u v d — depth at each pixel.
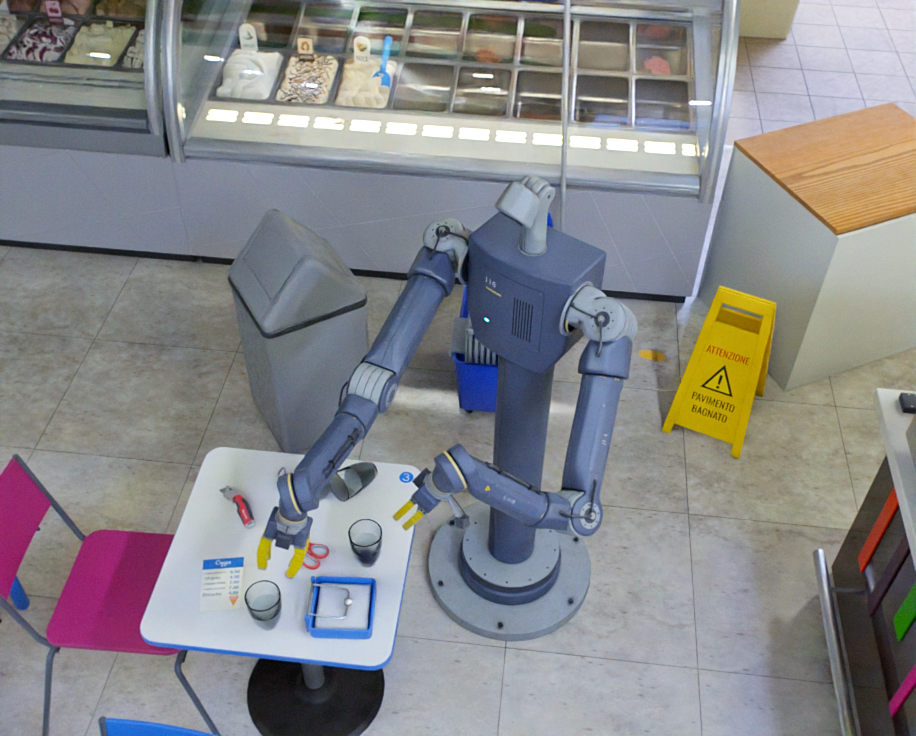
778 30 6.045
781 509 3.534
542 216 2.285
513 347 2.480
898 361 4.081
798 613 3.236
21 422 3.777
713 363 3.582
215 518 2.558
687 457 3.700
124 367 3.994
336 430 2.189
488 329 2.504
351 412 2.236
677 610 3.237
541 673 3.073
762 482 3.620
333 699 2.966
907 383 3.991
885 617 2.748
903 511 2.416
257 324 3.263
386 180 3.971
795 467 3.673
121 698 2.996
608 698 3.017
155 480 3.588
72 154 4.057
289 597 2.395
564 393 3.925
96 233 4.339
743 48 5.991
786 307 3.787
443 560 3.306
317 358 3.420
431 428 3.784
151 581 2.764
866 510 2.973
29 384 3.920
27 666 3.065
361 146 3.999
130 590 2.743
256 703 2.966
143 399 3.871
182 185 4.104
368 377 2.279
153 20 3.781
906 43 6.066
